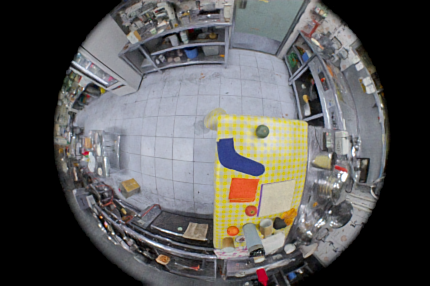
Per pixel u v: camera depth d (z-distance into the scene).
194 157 1.414
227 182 0.500
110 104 1.512
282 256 0.359
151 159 1.406
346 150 0.411
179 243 0.621
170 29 0.641
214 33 0.935
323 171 0.485
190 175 1.390
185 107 1.479
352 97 0.548
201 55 1.360
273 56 1.595
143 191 1.350
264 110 1.477
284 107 1.485
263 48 1.493
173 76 1.537
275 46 1.353
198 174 1.392
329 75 0.580
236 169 0.507
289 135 0.526
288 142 0.523
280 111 1.478
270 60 1.580
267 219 0.469
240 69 1.545
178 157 1.413
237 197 0.486
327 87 0.666
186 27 0.659
